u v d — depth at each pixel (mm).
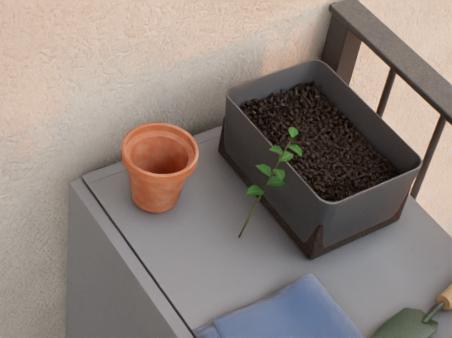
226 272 1258
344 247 1315
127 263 1249
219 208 1334
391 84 1436
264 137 1268
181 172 1242
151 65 1336
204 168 1383
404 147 1300
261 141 1276
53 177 1376
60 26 1195
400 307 1256
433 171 2059
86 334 1491
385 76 1697
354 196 1216
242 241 1298
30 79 1225
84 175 1343
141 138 1295
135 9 1247
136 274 1239
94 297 1400
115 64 1294
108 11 1223
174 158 1317
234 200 1348
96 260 1341
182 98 1422
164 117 1427
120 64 1300
